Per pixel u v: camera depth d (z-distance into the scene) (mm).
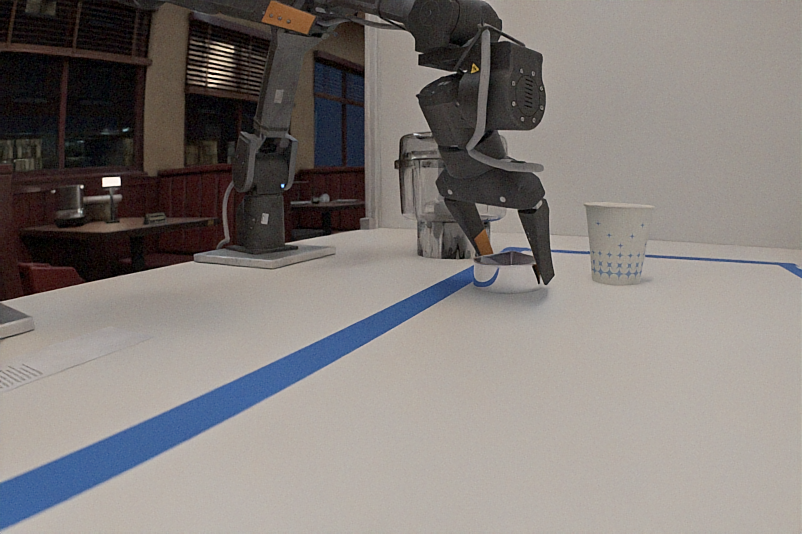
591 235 567
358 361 328
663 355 314
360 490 180
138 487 166
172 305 471
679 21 900
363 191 4715
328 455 207
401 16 465
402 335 385
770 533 118
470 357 333
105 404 238
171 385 274
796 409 202
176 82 3444
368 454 209
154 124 3308
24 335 341
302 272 657
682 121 940
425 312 453
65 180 2660
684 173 956
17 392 233
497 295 516
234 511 161
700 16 875
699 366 286
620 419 229
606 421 228
